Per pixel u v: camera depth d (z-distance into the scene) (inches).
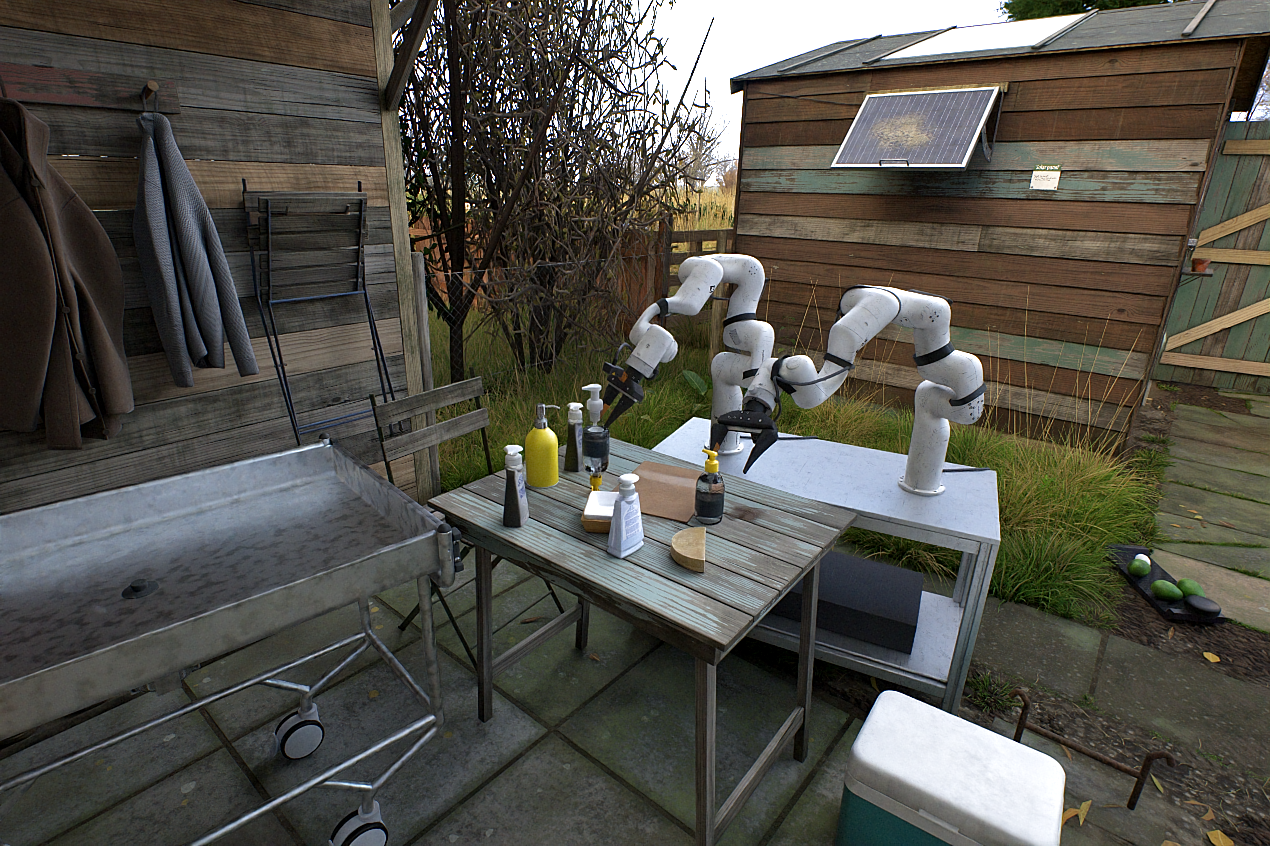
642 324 71.69
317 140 87.27
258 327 87.24
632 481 49.83
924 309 61.12
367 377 100.98
